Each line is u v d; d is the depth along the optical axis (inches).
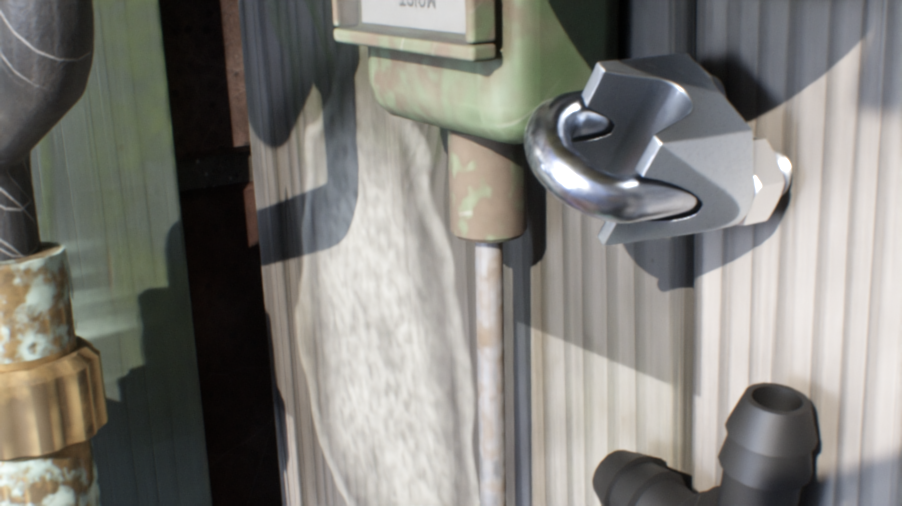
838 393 7.12
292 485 15.93
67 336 12.04
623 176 6.53
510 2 7.63
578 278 9.28
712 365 8.07
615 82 6.73
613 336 9.01
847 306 6.94
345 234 12.97
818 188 6.98
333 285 13.55
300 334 14.72
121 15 14.01
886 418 6.83
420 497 12.71
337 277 13.36
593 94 6.78
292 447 15.68
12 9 8.20
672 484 8.09
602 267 8.98
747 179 6.72
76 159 14.06
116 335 14.75
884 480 6.92
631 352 8.84
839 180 6.83
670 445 8.65
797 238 7.19
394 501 13.09
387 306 12.39
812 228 7.07
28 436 11.67
